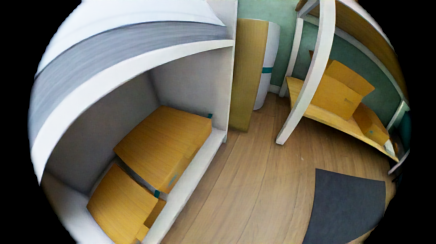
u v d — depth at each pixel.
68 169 0.136
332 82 0.371
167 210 0.262
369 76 0.356
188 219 0.313
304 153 0.530
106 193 0.205
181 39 0.120
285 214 0.313
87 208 0.125
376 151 0.419
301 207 0.322
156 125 0.421
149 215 0.201
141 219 0.182
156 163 0.305
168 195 0.301
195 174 0.365
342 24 0.206
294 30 0.544
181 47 0.115
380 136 0.233
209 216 0.329
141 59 0.077
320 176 0.412
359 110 0.394
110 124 0.335
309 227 0.233
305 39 0.554
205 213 0.338
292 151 0.544
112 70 0.057
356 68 0.426
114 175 0.262
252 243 0.236
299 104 0.388
